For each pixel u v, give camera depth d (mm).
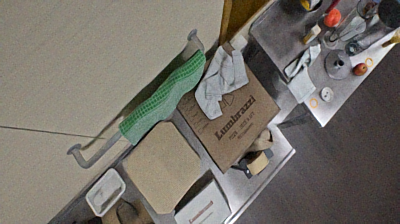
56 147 499
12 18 238
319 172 1842
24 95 324
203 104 739
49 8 260
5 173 426
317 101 1049
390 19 1010
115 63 441
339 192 1819
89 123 537
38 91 339
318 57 1086
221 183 950
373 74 1981
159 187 911
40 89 339
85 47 347
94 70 406
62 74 351
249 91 769
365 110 1929
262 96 766
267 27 1107
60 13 275
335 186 1826
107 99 521
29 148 426
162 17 451
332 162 1856
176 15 486
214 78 759
